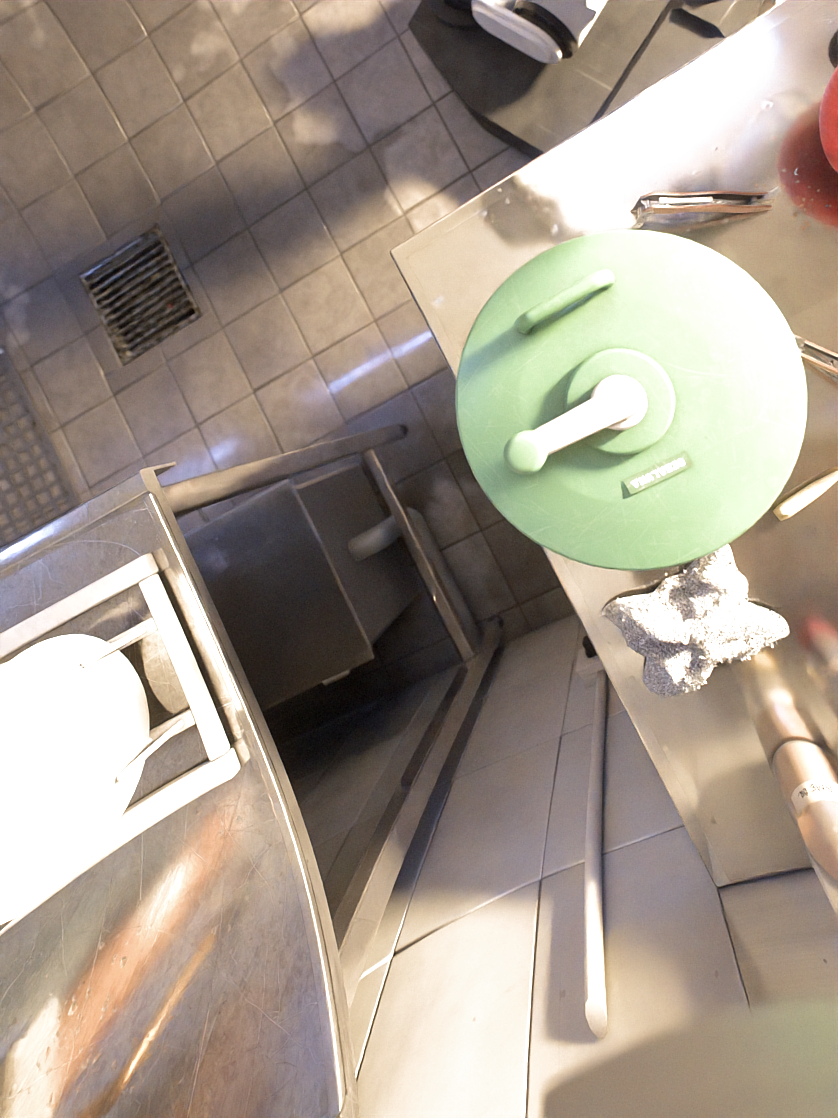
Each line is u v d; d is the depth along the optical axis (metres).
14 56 1.790
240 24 1.642
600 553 0.469
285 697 1.229
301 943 0.672
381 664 1.577
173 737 0.709
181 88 1.686
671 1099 0.232
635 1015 0.580
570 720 0.999
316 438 1.612
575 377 0.455
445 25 1.338
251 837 0.687
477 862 0.804
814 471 0.562
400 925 0.796
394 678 1.571
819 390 0.560
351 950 0.711
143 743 0.682
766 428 0.439
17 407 1.824
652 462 0.452
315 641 1.212
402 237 1.548
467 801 0.933
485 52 1.319
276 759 0.687
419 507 1.548
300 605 1.218
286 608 1.226
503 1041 0.625
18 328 1.819
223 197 1.662
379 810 1.049
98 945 0.720
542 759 0.933
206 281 1.680
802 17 0.560
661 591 0.580
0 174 1.816
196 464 1.695
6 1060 0.732
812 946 0.536
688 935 0.600
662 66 1.216
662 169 0.588
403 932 0.784
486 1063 0.624
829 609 0.561
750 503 0.444
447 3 1.305
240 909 0.688
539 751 0.958
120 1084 0.707
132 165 1.725
